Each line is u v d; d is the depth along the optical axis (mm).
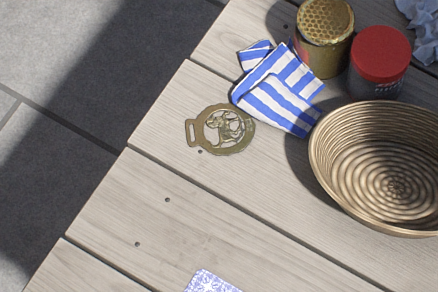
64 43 2425
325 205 1461
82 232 1451
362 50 1445
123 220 1457
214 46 1560
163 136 1505
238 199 1467
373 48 1446
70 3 2466
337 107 1519
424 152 1484
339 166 1478
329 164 1469
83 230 1452
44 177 2298
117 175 1483
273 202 1464
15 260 2226
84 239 1447
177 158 1491
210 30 1571
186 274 1426
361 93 1487
